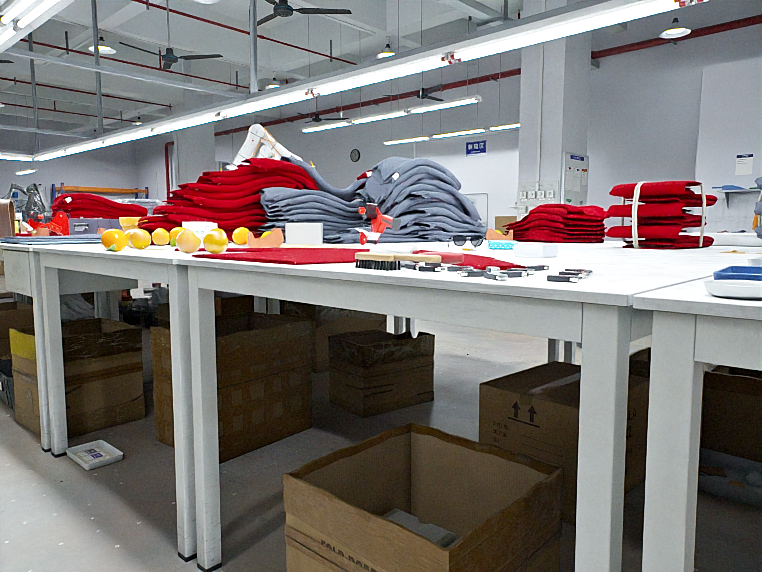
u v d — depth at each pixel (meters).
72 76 11.653
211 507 1.626
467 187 11.462
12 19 2.757
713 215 6.323
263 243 2.278
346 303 1.142
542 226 3.020
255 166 2.811
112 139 6.522
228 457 2.407
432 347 3.182
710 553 1.741
